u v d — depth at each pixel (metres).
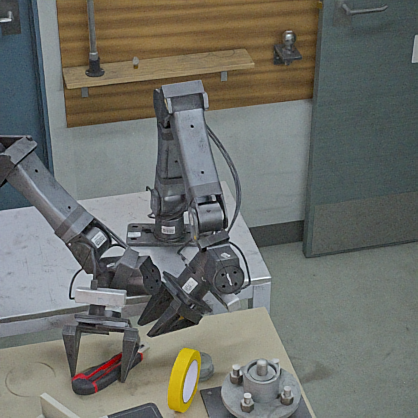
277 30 3.350
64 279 2.154
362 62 3.378
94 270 1.862
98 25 3.189
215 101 3.445
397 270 3.750
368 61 3.381
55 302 2.093
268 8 3.297
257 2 3.276
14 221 2.325
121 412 1.874
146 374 1.958
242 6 3.271
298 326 3.498
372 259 3.803
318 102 3.424
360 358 3.368
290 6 3.312
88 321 1.911
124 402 1.897
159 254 2.224
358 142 3.558
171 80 3.360
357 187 3.669
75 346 1.916
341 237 3.782
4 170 1.871
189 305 1.920
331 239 3.776
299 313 3.553
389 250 3.849
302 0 3.310
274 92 3.481
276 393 1.805
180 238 2.248
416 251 3.844
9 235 2.281
